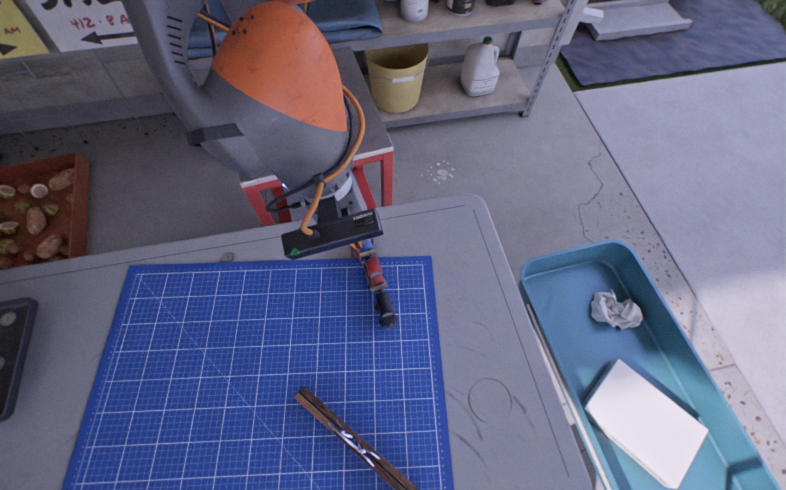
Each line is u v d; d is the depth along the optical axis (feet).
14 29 4.828
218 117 1.185
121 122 6.368
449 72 6.557
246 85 1.157
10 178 5.722
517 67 7.133
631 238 5.469
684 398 3.710
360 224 1.547
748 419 4.385
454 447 2.058
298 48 1.156
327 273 2.507
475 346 2.310
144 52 1.165
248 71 1.147
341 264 2.538
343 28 4.606
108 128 6.303
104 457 2.006
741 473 3.341
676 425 3.461
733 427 3.342
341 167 1.502
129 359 2.238
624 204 5.738
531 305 3.881
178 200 5.667
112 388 2.163
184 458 2.009
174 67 1.151
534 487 1.978
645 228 5.549
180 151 6.098
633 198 5.788
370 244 2.471
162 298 2.413
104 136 6.222
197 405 2.128
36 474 1.976
